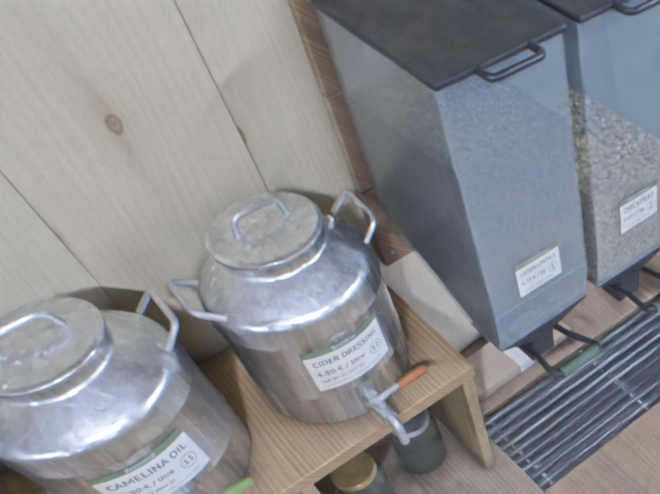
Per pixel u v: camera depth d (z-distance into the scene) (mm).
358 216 1173
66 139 816
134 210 920
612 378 1562
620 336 1631
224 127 930
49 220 859
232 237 867
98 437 787
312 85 975
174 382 847
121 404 799
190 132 905
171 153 905
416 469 1437
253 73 911
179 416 861
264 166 1003
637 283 1308
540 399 1544
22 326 787
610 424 1630
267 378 977
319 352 931
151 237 958
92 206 882
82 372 775
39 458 778
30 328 785
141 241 952
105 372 795
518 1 850
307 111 994
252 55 896
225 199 995
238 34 869
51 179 832
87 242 905
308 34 906
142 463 842
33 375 750
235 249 855
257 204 853
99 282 949
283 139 997
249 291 873
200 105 892
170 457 870
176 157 913
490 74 761
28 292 896
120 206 905
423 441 1475
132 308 1005
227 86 900
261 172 1006
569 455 1584
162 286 1015
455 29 815
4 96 752
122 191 895
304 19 891
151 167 900
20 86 756
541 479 1550
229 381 1120
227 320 886
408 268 1331
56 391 766
